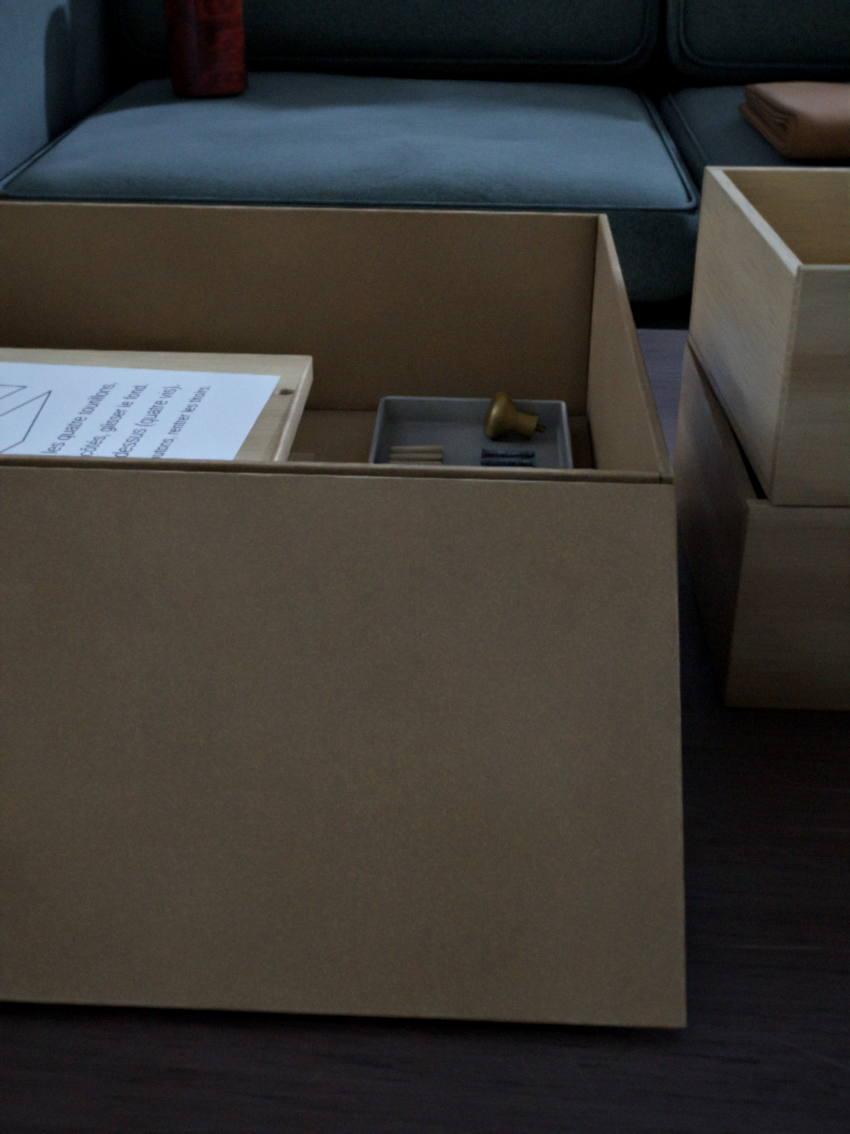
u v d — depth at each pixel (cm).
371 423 71.5
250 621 40.3
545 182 128.7
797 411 45.0
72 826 38.5
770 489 46.5
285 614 40.3
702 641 54.0
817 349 44.1
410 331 70.9
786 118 132.3
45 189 129.7
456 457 67.3
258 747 39.1
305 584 40.6
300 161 132.6
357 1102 34.7
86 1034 36.6
